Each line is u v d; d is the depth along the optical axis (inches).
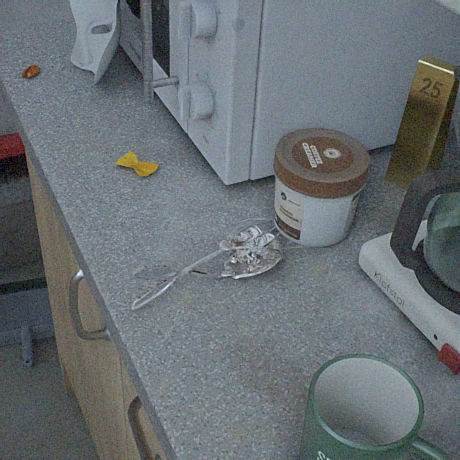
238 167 32.29
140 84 40.09
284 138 30.38
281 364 26.01
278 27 28.59
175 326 27.09
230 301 28.18
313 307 28.17
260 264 29.47
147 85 33.97
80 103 38.31
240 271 29.46
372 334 27.29
